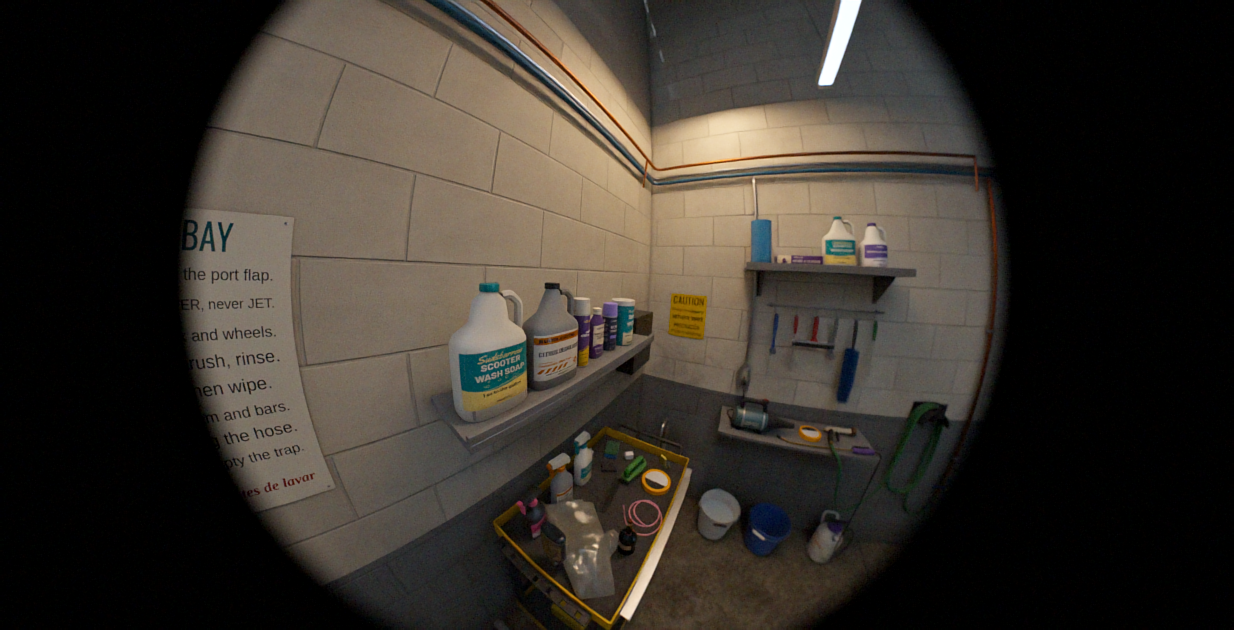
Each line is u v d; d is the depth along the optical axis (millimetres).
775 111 1072
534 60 587
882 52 578
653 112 1577
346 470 254
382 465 317
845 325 886
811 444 768
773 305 1106
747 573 652
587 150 915
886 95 638
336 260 286
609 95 1048
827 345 901
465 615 345
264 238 179
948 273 521
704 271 1385
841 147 865
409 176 386
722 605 512
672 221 1512
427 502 381
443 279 473
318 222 254
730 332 1278
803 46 883
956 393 425
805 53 887
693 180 1380
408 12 281
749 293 1221
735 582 620
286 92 161
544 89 677
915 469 483
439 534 381
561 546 389
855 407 797
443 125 428
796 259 939
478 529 485
